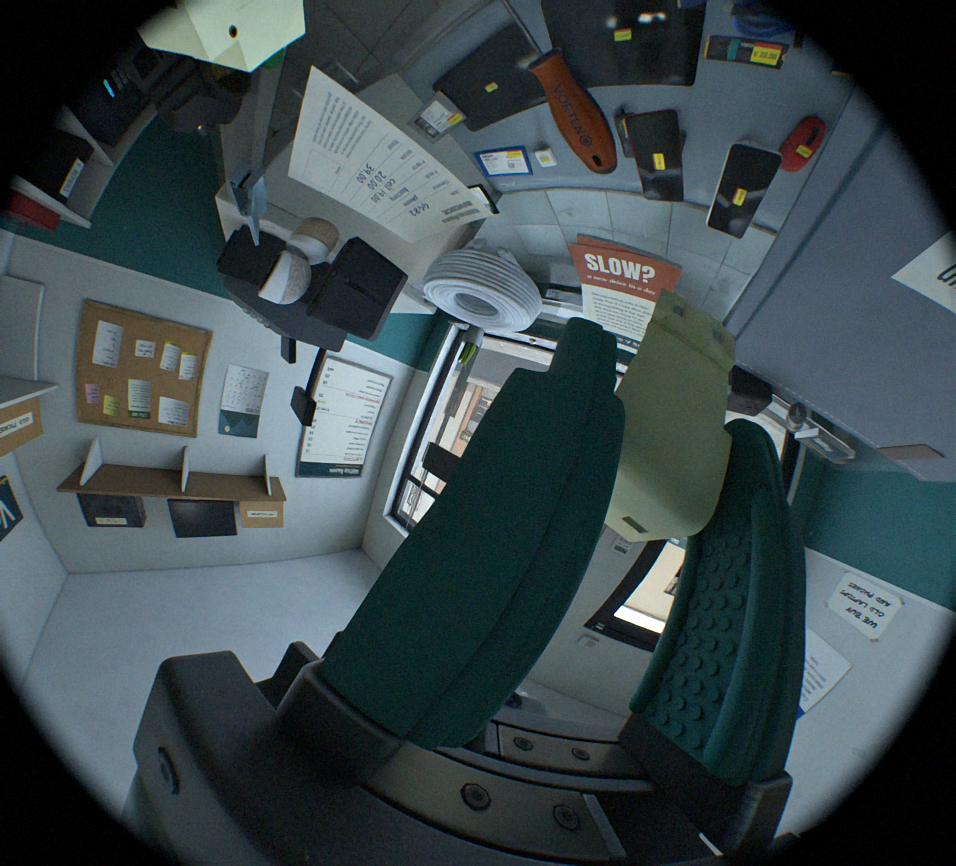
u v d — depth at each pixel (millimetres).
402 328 1700
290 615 944
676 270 101
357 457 1827
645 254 111
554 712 730
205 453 729
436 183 119
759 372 87
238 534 995
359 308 304
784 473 434
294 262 186
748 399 107
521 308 253
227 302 588
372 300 317
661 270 113
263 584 1018
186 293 353
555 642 1105
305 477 1452
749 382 103
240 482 932
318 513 1647
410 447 2026
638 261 122
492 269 220
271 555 1278
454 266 226
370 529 2125
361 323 322
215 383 705
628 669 743
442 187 124
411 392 1980
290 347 432
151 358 297
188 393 555
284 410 1182
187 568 555
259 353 900
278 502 1089
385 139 63
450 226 189
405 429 1969
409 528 1977
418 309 560
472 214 160
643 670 675
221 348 670
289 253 176
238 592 781
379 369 1701
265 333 882
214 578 700
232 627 522
